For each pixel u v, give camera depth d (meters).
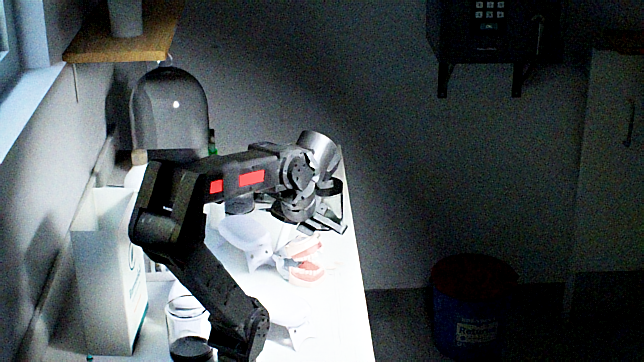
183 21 2.806
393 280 3.231
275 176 1.359
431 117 2.975
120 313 1.475
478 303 2.892
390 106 2.953
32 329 1.459
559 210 3.140
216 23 2.813
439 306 2.987
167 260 1.230
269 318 1.429
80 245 1.423
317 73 2.896
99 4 2.083
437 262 3.072
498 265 3.027
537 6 2.554
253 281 1.726
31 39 1.638
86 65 1.979
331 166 1.530
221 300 1.315
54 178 1.683
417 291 3.248
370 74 2.904
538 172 3.075
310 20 2.822
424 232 3.154
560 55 2.617
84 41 1.819
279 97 2.925
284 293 1.566
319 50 2.864
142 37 1.834
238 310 1.358
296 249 1.677
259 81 2.899
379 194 3.086
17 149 1.363
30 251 1.508
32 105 1.484
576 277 3.083
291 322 1.508
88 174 1.981
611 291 3.109
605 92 2.799
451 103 2.957
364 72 2.901
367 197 3.088
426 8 2.812
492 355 3.020
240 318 1.368
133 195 1.526
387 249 3.177
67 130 1.794
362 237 3.153
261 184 1.333
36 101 1.501
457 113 2.972
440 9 2.560
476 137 3.011
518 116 2.985
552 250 3.207
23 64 1.658
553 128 3.008
